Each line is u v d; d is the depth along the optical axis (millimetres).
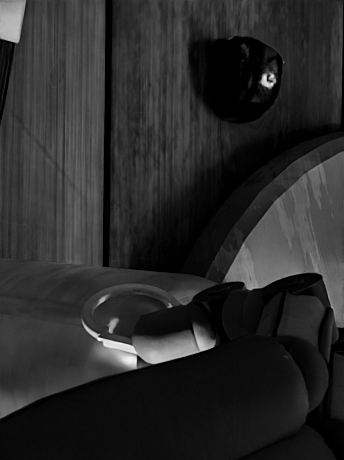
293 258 581
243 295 260
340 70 646
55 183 538
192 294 369
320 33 636
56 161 538
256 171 599
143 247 569
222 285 271
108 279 388
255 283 567
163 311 268
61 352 371
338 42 645
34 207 532
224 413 203
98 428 196
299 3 626
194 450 201
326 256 595
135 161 565
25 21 526
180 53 579
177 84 579
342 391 245
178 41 578
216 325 264
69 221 543
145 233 570
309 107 633
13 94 524
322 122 639
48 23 533
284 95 622
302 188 584
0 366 397
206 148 591
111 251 559
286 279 257
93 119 549
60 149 539
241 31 603
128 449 196
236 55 579
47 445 193
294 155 598
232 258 559
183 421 200
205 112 590
